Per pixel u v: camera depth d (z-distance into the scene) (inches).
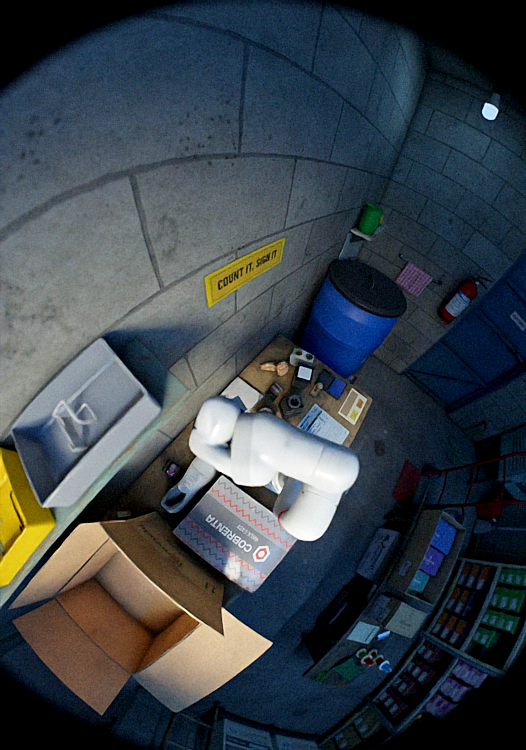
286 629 35.64
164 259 11.57
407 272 50.34
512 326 35.92
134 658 9.13
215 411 13.16
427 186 29.90
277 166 12.07
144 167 6.25
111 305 10.49
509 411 46.94
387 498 57.51
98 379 11.60
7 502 6.56
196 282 15.46
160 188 7.80
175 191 8.58
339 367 46.73
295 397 32.50
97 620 11.41
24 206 3.41
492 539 39.29
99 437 9.90
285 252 23.43
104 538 14.90
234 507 22.94
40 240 4.92
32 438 8.64
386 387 79.10
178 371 21.51
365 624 26.15
